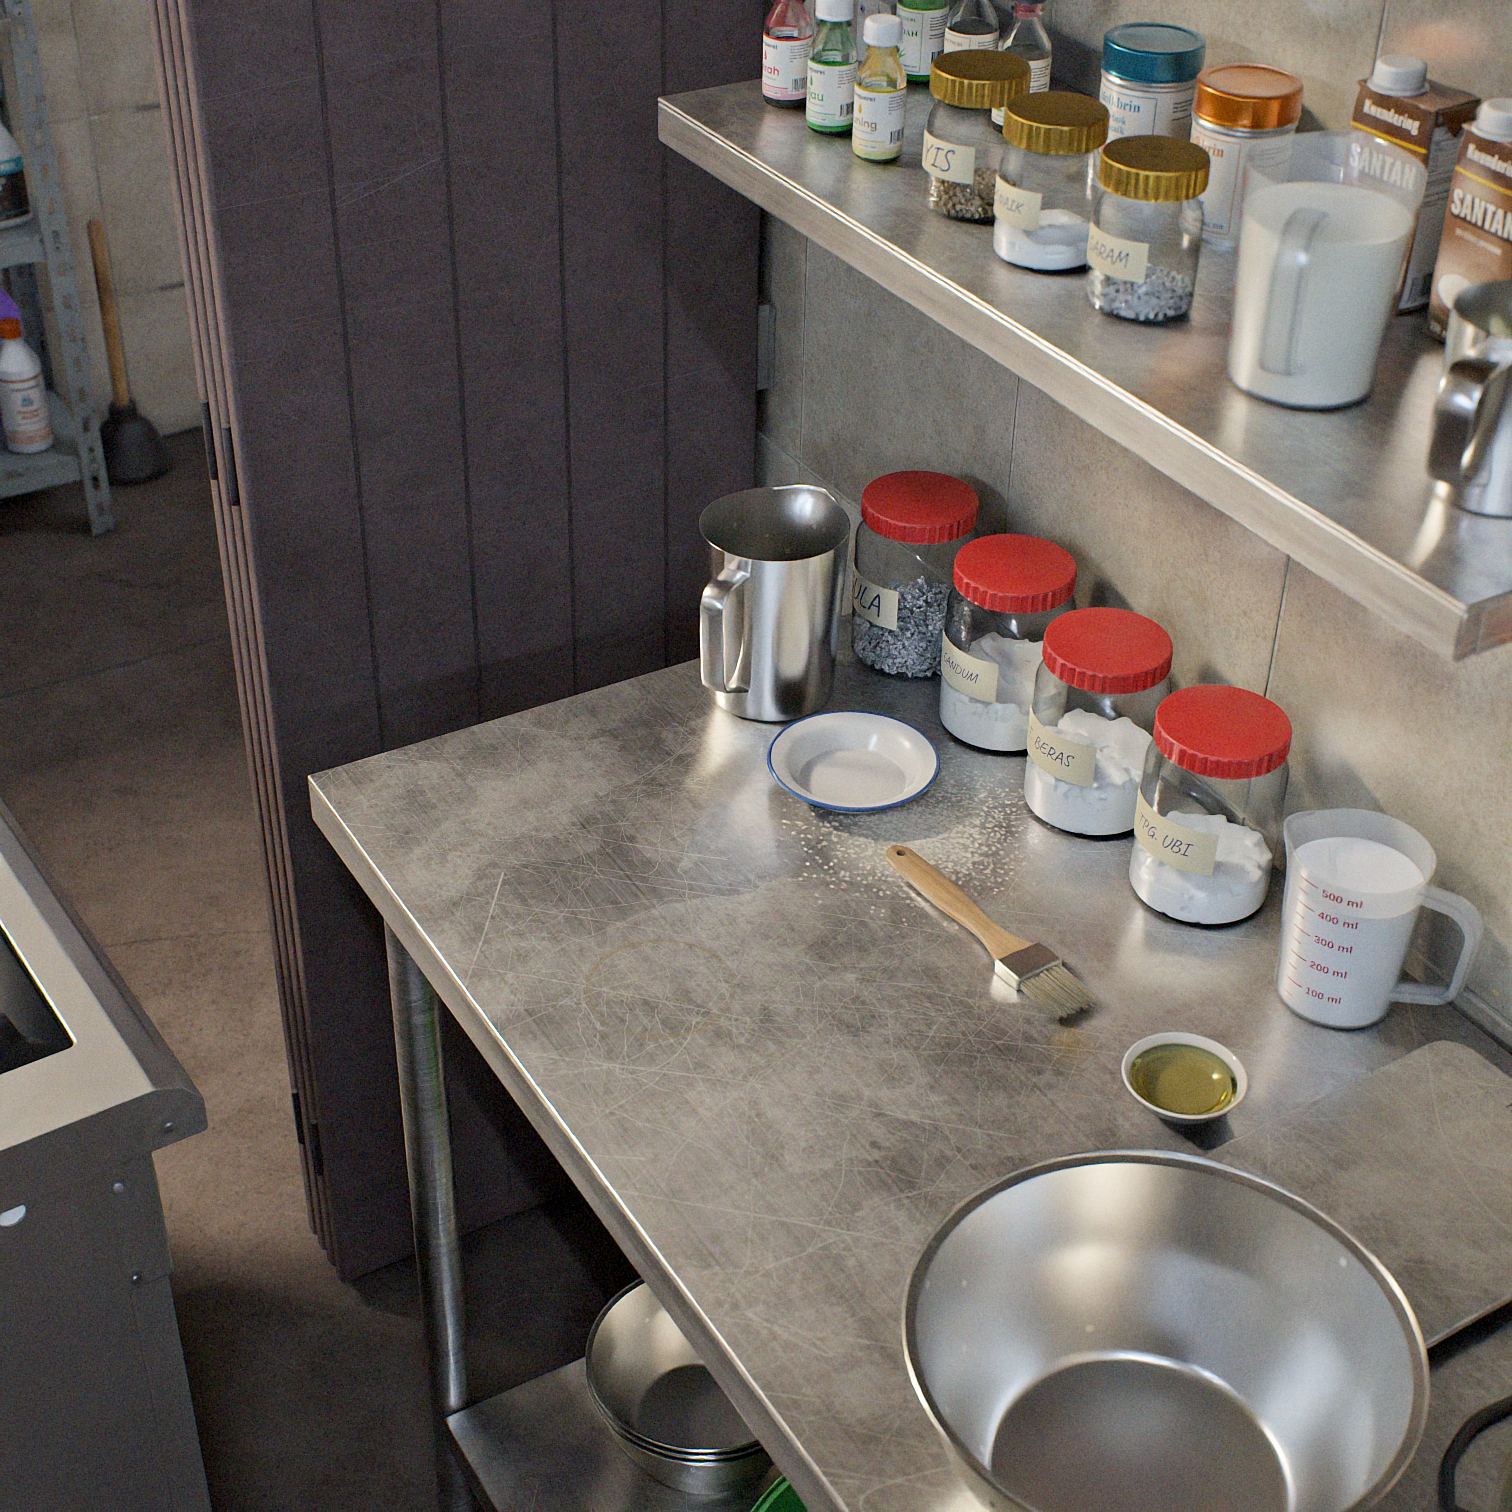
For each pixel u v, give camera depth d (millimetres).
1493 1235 1292
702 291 1955
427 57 1720
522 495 1967
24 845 1606
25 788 3085
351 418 1843
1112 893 1568
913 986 1485
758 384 2048
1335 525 1070
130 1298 1476
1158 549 1626
